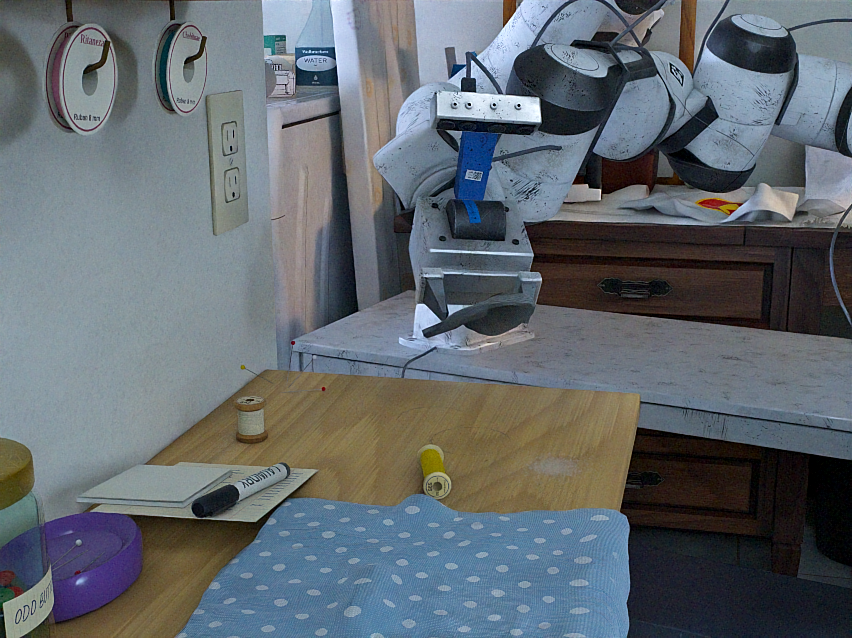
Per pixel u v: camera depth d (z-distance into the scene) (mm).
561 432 928
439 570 688
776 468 2205
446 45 2755
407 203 1067
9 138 691
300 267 2174
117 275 825
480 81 1702
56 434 758
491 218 989
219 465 862
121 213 826
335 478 840
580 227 2141
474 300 1010
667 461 2237
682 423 1566
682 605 1785
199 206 951
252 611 639
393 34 2497
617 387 1595
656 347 1781
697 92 1396
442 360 1723
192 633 618
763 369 1667
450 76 2502
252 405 902
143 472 814
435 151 1032
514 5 2678
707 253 2121
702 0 2599
